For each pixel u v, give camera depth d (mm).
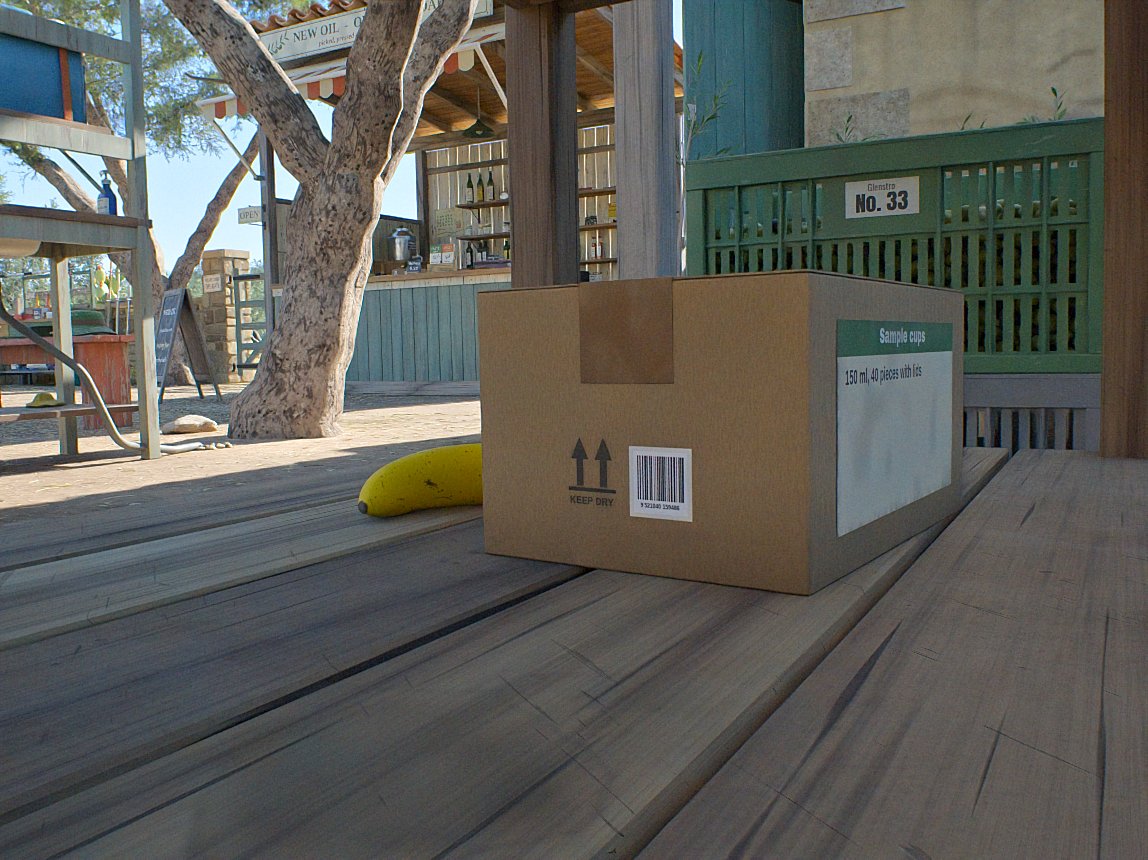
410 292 7582
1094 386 1122
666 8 1851
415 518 602
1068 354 1137
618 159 1868
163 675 314
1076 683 288
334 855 199
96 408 3137
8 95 2870
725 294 406
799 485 394
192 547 524
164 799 225
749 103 3963
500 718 273
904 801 217
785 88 4074
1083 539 494
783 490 398
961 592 397
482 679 306
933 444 532
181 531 576
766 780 230
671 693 290
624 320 435
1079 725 256
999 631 342
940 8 3571
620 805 219
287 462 3132
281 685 303
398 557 489
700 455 418
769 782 229
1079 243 1126
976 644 328
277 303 8275
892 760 239
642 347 430
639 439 435
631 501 439
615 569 448
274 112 3955
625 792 225
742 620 365
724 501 413
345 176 4005
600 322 442
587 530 455
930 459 528
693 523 423
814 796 221
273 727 269
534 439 469
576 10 1081
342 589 425
